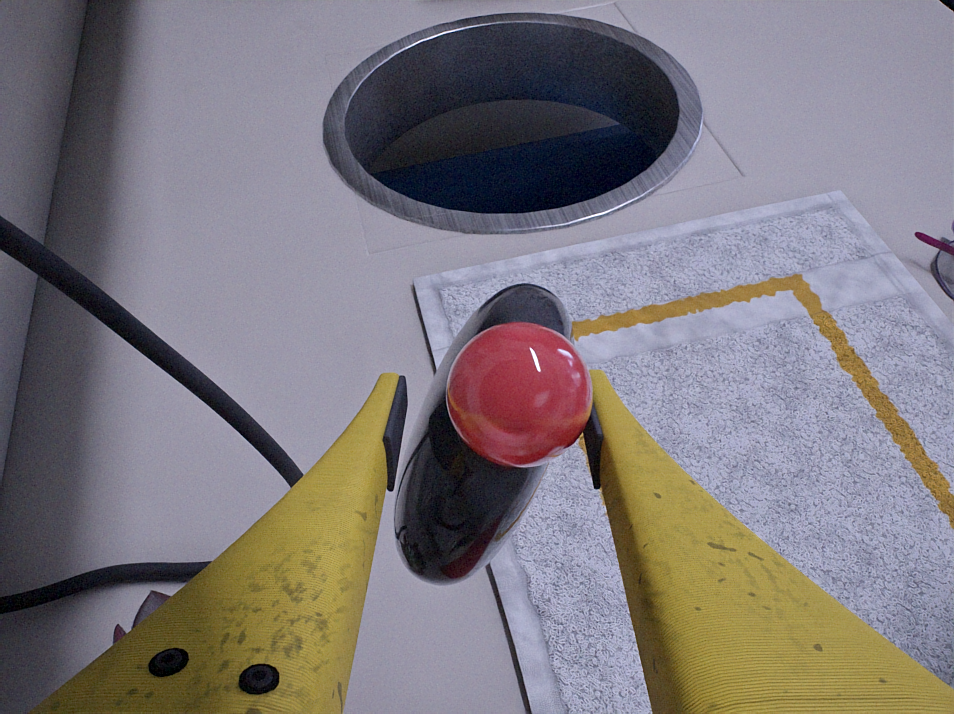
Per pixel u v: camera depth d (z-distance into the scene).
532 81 0.593
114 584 0.309
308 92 0.523
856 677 0.069
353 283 0.405
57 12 0.548
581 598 0.288
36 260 0.182
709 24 0.542
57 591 0.299
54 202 0.467
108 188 0.472
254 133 0.497
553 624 0.282
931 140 0.446
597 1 0.573
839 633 0.074
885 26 0.526
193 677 0.071
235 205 0.453
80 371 0.381
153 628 0.078
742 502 0.307
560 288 0.387
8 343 0.374
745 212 0.413
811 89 0.486
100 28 0.602
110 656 0.074
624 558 0.097
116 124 0.515
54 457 0.349
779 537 0.297
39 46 0.500
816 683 0.069
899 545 0.292
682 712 0.070
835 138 0.453
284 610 0.080
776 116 0.471
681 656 0.074
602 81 0.566
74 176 0.482
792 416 0.331
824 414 0.330
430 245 0.420
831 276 0.380
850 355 0.349
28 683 0.286
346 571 0.089
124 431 0.356
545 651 0.277
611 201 0.428
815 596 0.080
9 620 0.302
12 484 0.342
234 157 0.483
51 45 0.522
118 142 0.502
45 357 0.388
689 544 0.088
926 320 0.358
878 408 0.330
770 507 0.305
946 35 0.514
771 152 0.449
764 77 0.497
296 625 0.078
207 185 0.467
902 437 0.321
